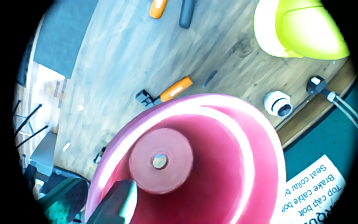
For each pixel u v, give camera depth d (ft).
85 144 1.677
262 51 1.287
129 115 1.517
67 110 1.399
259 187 0.438
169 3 1.014
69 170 1.919
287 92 1.571
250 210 0.432
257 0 1.047
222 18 1.107
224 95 0.296
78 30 3.375
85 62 1.172
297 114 1.740
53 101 4.364
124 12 1.010
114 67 1.229
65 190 0.219
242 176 0.477
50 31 3.242
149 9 1.021
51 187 1.698
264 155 0.419
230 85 1.450
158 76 1.319
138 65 1.245
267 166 0.417
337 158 1.210
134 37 1.118
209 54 1.258
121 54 1.177
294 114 1.772
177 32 1.134
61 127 1.505
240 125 0.429
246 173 0.469
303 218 1.227
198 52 1.239
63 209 0.199
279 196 0.378
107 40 1.103
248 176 0.467
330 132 1.362
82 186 0.264
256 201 0.431
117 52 1.164
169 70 1.300
